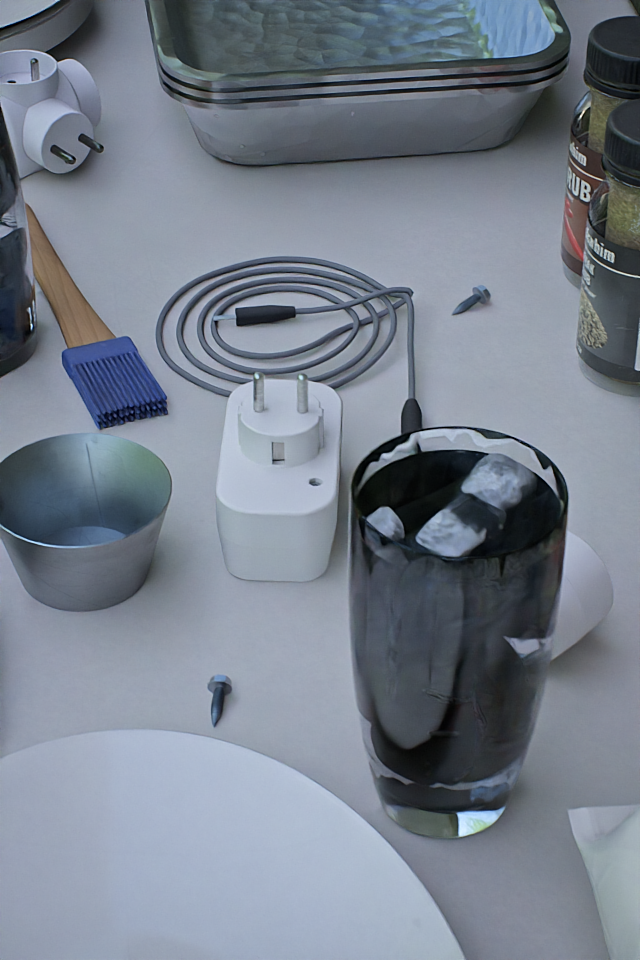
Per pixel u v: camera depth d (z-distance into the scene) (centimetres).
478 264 119.2
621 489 104.0
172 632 96.0
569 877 85.1
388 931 80.5
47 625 96.3
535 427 107.8
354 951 80.5
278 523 96.1
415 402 107.7
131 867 84.0
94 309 115.6
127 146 129.0
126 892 83.2
